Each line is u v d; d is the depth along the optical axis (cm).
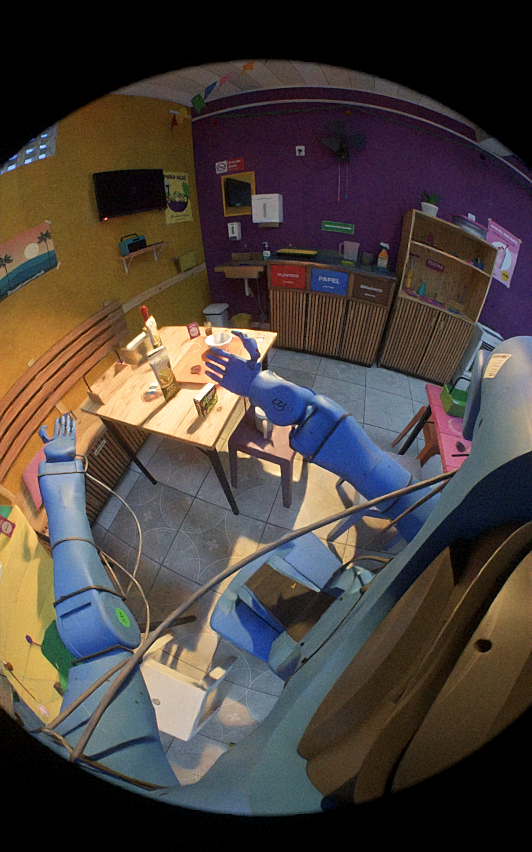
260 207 140.0
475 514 6.8
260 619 65.1
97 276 106.8
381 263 150.2
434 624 5.5
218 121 61.7
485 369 11.8
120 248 107.3
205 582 104.7
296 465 147.3
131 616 22.2
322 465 37.0
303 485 138.5
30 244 47.0
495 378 8.8
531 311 99.3
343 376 202.0
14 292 54.9
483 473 6.0
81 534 25.9
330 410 34.7
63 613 15.1
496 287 112.4
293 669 17.4
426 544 9.2
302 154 91.7
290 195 132.6
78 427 117.5
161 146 67.5
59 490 28.9
